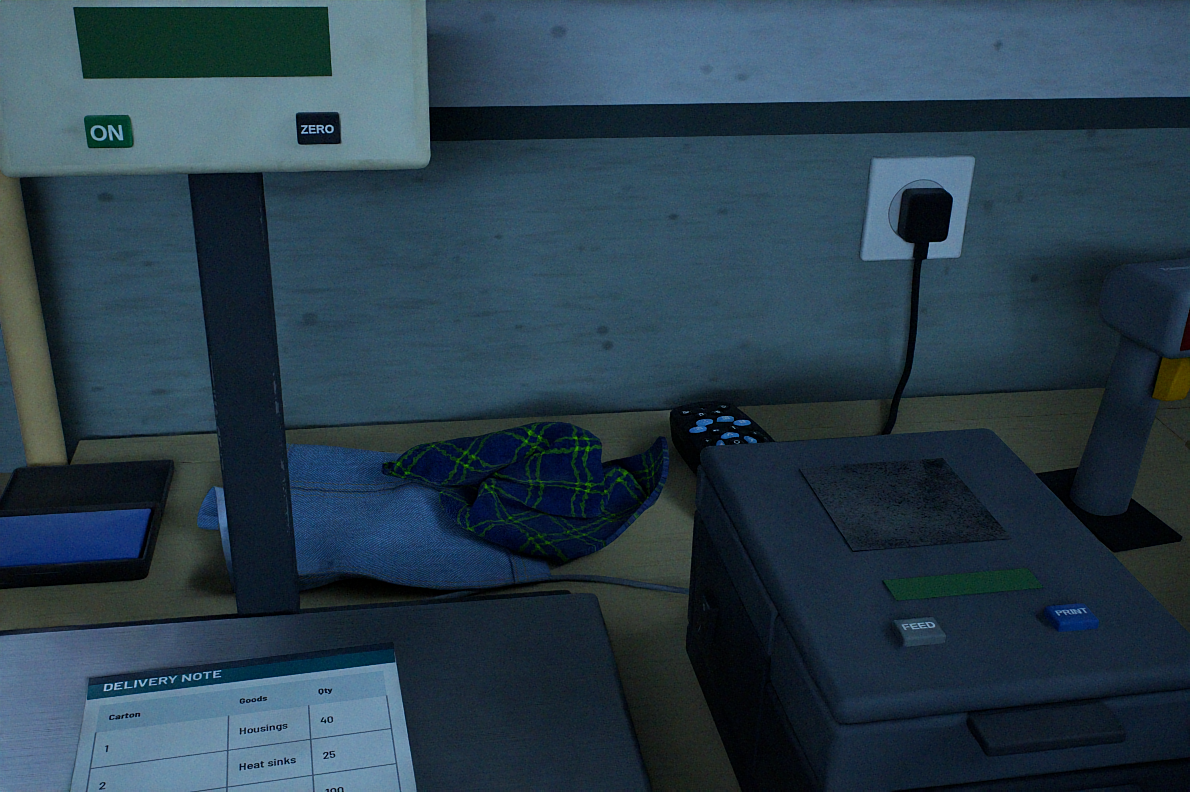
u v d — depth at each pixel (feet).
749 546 2.032
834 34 3.177
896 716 1.699
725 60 3.161
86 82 1.851
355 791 1.895
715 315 3.454
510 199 3.224
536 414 3.496
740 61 3.168
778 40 3.161
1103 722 1.709
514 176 3.200
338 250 3.209
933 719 1.719
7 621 2.574
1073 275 3.579
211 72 1.871
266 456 2.193
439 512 2.930
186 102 1.885
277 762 1.945
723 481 2.192
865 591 1.907
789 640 1.867
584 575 2.746
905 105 3.285
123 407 3.296
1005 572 1.957
